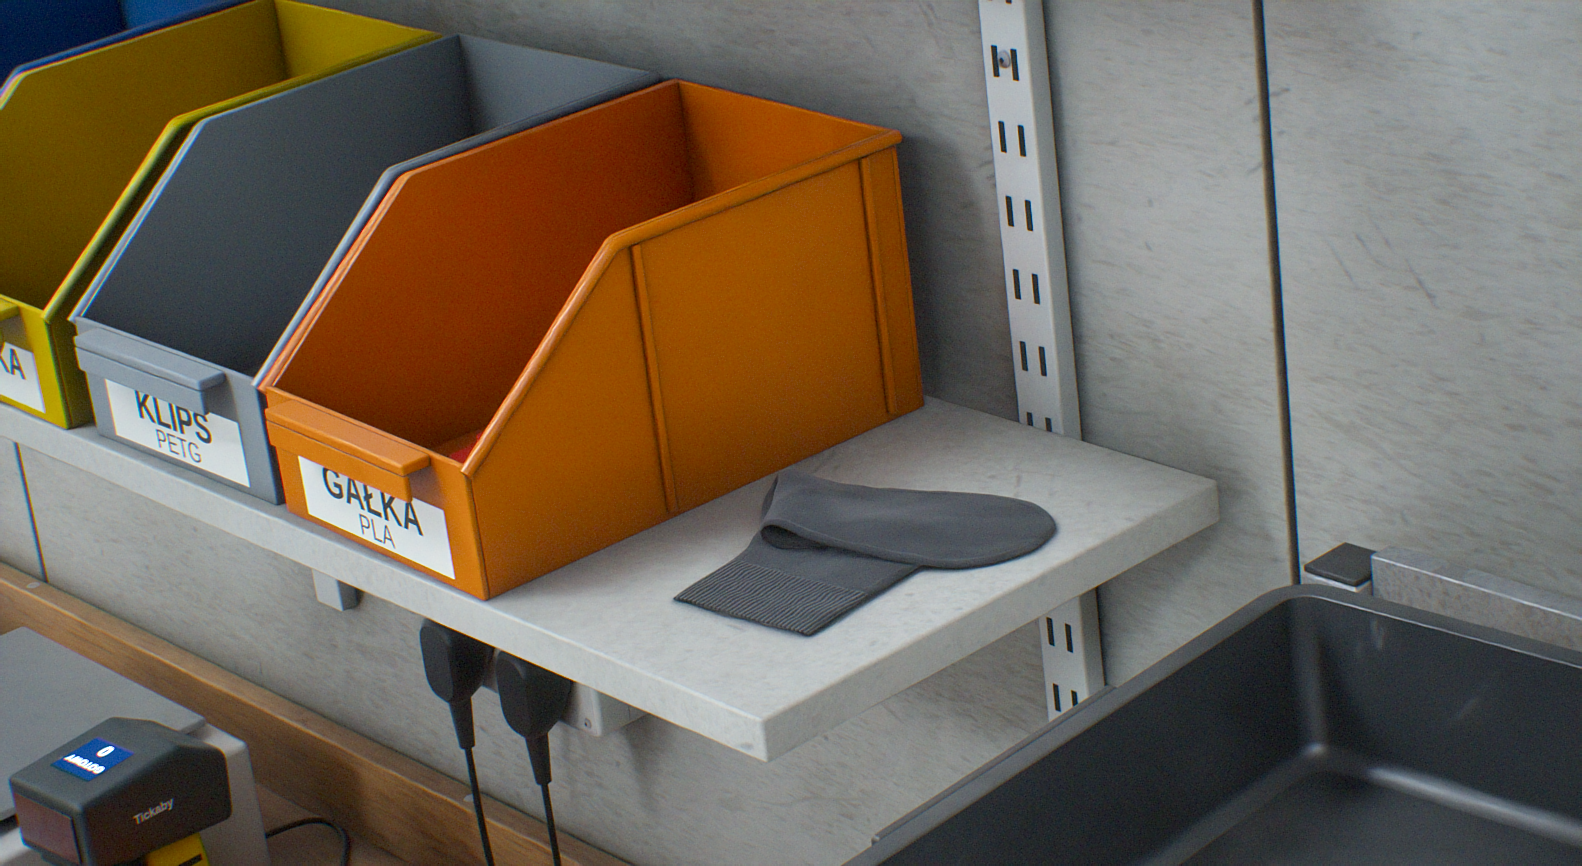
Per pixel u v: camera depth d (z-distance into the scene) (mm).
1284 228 1286
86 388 1542
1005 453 1388
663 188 1510
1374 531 1304
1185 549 1389
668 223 1327
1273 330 1309
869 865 989
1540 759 1070
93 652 2182
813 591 1279
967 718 1539
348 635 1957
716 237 1349
